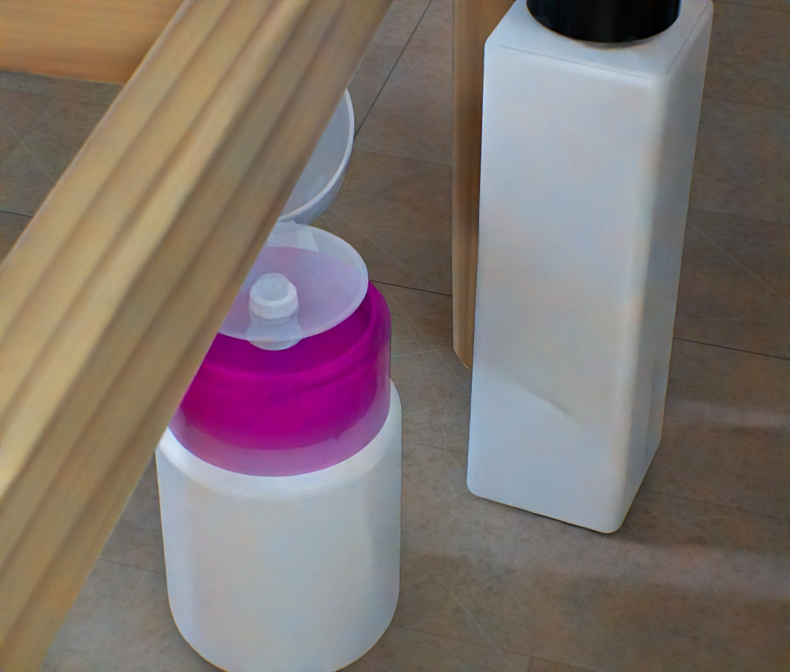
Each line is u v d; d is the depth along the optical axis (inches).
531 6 17.14
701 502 20.42
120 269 9.02
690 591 19.46
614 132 17.09
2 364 8.48
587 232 17.85
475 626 19.07
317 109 11.73
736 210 24.36
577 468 19.59
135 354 9.25
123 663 18.67
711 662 18.76
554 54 16.95
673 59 16.92
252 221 10.78
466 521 20.17
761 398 21.67
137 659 18.71
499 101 17.37
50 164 24.97
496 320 18.88
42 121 25.72
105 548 19.82
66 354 8.55
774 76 26.74
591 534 20.05
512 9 17.54
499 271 18.51
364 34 12.55
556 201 17.78
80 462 8.76
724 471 20.78
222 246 10.32
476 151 19.95
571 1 16.69
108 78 12.12
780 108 26.14
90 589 19.39
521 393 19.30
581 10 16.70
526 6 17.53
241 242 10.65
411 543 19.92
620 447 19.26
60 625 8.88
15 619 8.31
